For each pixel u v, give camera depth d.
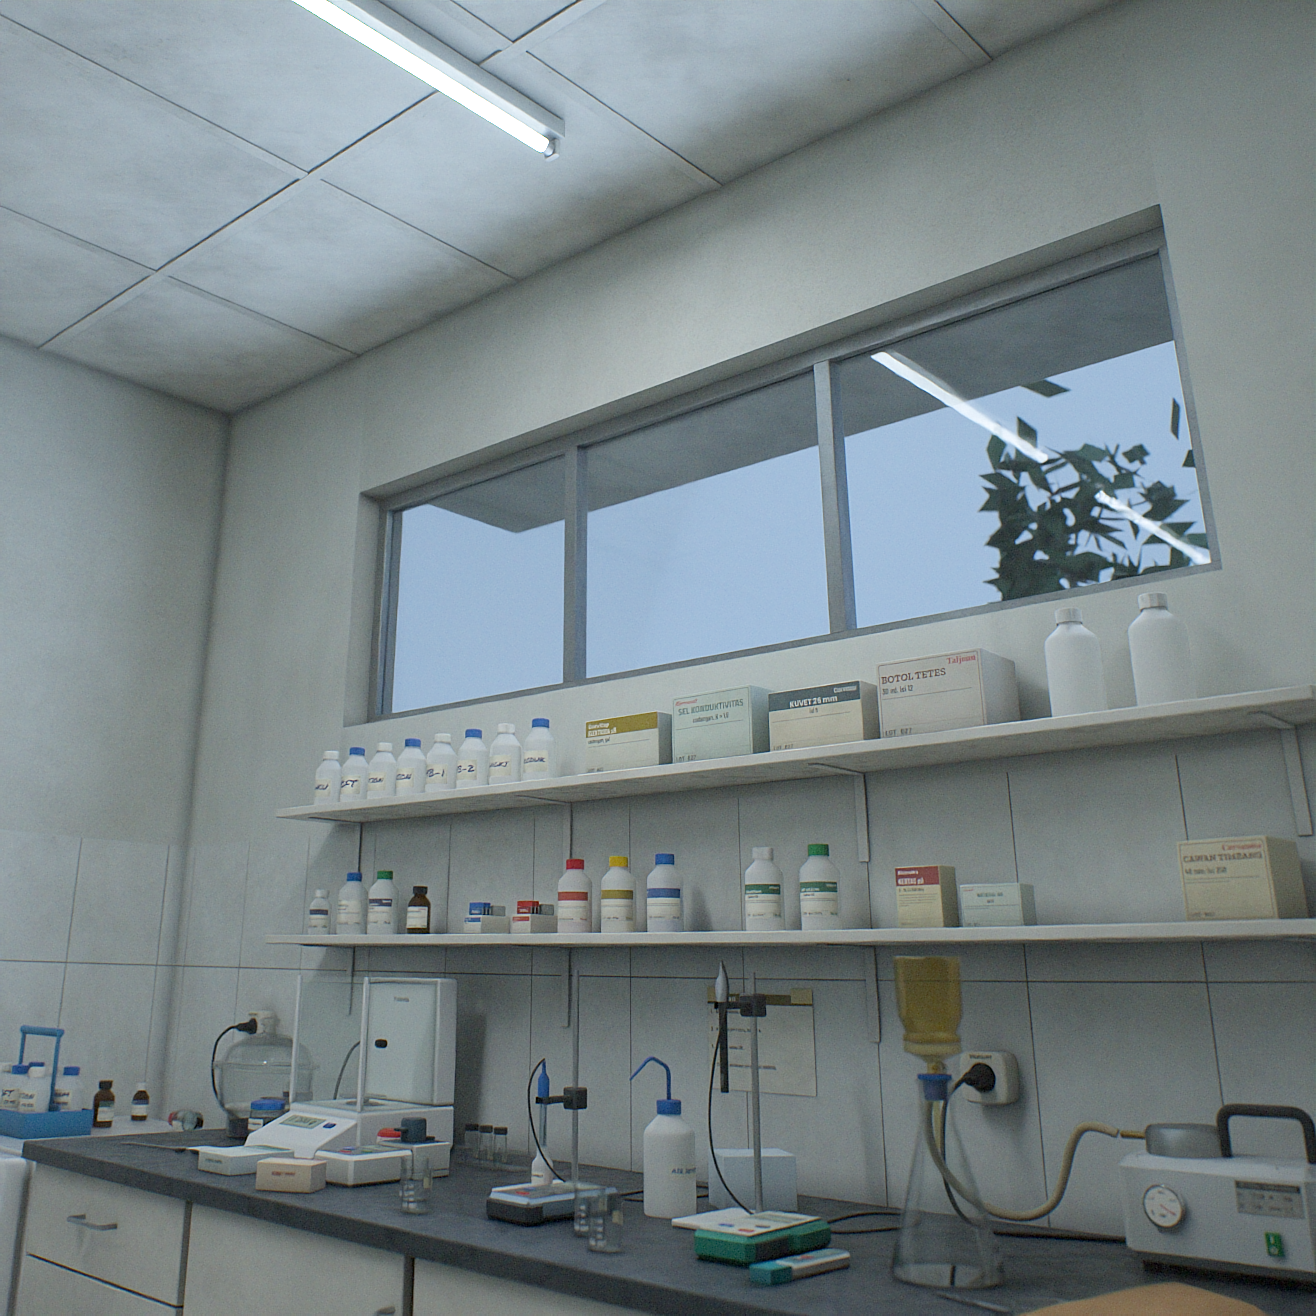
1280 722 1.678
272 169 2.711
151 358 3.561
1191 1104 1.682
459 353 3.217
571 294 2.983
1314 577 1.751
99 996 3.215
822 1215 1.843
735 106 2.490
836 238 2.488
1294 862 1.624
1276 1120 1.610
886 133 2.471
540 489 4.470
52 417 3.498
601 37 2.312
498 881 2.654
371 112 2.526
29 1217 2.419
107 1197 2.215
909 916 1.905
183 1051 3.249
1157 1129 1.527
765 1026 2.144
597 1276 1.472
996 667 1.932
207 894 3.355
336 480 3.443
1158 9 2.140
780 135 2.573
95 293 3.222
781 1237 1.551
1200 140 2.030
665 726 2.294
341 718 3.158
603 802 2.518
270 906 3.157
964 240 2.287
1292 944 1.652
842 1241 1.660
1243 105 1.995
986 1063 1.838
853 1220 1.806
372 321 3.338
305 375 3.647
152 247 3.011
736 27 2.281
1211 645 1.821
